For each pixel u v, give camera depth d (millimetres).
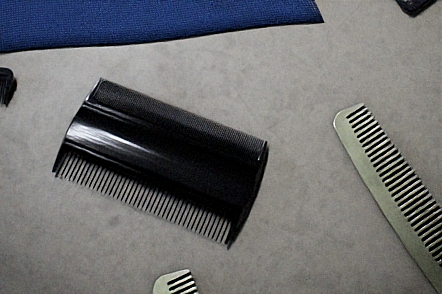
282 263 457
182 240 464
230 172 473
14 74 510
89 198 476
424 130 483
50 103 501
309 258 457
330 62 503
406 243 455
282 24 514
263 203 470
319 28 512
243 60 506
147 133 484
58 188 479
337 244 459
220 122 491
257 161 475
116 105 493
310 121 489
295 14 515
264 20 515
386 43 506
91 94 496
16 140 492
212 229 466
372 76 498
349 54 505
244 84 500
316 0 520
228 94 498
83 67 509
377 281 450
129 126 486
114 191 477
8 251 466
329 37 510
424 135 482
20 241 468
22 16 524
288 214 467
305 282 452
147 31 515
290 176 476
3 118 498
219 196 467
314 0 519
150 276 457
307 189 472
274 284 452
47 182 481
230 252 460
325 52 506
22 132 494
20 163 487
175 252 462
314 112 491
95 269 460
